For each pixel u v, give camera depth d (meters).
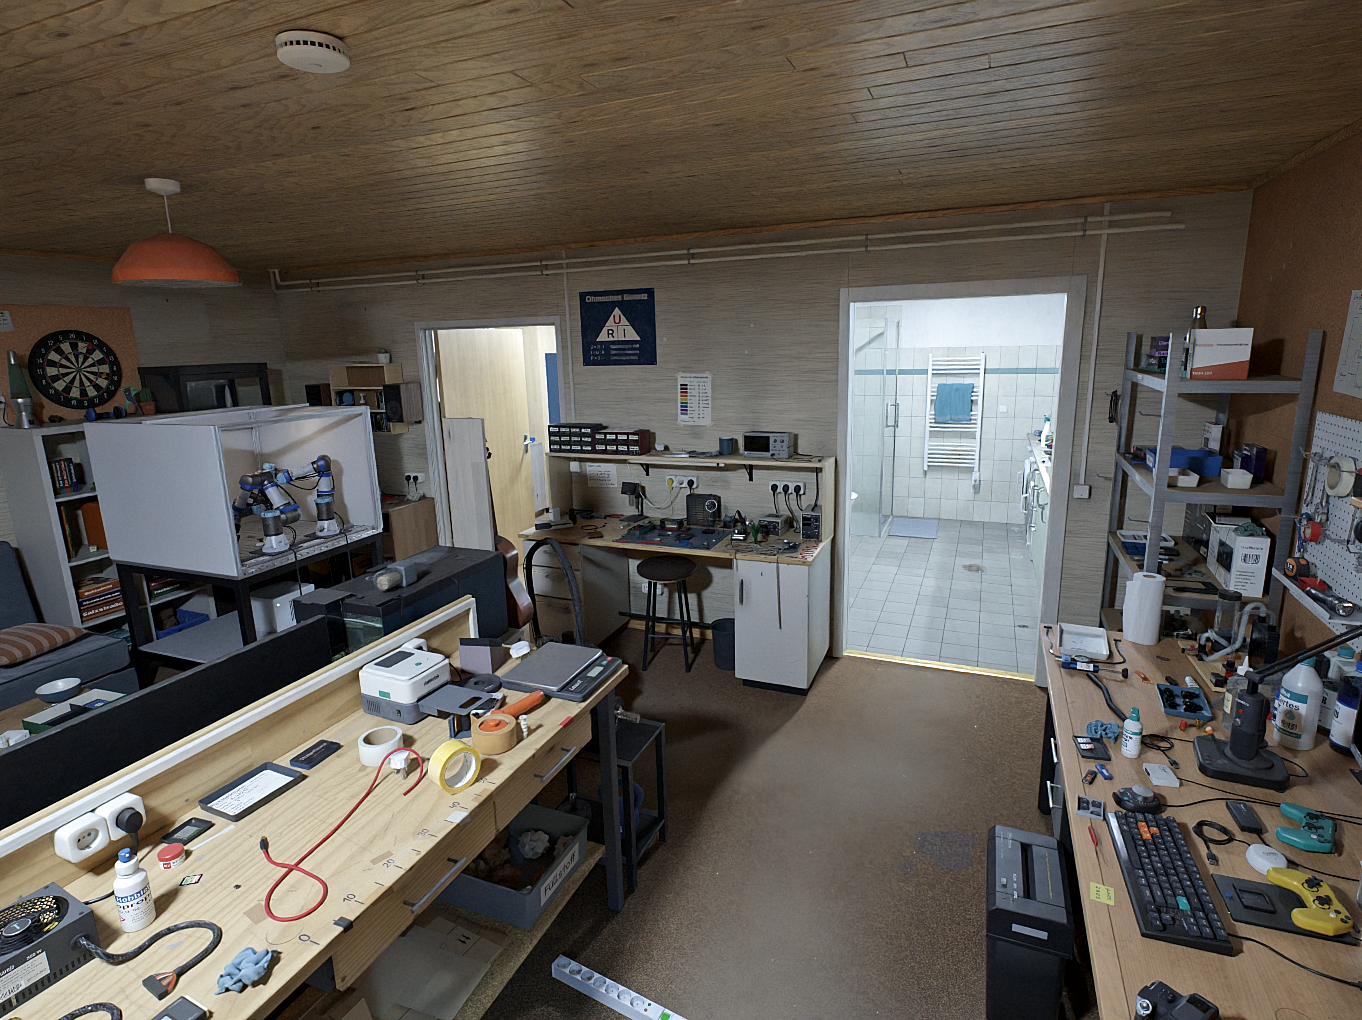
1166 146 2.380
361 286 4.941
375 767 1.726
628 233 3.975
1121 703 2.135
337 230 3.589
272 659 1.970
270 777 1.686
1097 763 1.838
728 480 4.241
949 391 6.852
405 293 4.879
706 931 2.282
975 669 3.991
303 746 1.826
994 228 3.395
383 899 1.334
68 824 1.350
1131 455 3.110
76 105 1.699
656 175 2.588
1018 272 3.443
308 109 1.766
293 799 1.612
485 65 1.520
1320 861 1.490
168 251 2.386
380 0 1.222
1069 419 3.474
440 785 1.580
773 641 3.686
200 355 4.854
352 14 1.271
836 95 1.777
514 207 3.118
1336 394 2.209
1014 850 2.053
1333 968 1.243
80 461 4.222
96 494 3.979
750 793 2.965
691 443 4.285
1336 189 2.292
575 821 2.323
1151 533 2.574
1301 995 1.195
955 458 7.044
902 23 1.373
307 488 4.603
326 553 4.063
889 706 3.623
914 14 1.336
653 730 2.566
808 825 2.761
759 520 3.952
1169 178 2.903
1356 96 1.905
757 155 2.342
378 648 2.035
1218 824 1.588
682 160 2.381
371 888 1.340
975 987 2.061
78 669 3.466
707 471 4.282
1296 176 2.609
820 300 3.826
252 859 1.426
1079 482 3.513
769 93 1.747
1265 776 1.718
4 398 3.859
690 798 2.944
